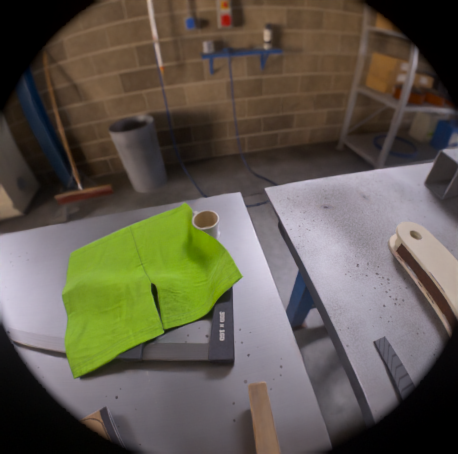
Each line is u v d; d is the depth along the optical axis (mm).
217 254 427
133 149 1829
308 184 626
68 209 1989
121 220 562
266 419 232
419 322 329
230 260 393
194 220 479
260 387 258
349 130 2478
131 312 356
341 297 380
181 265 448
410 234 428
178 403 280
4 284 426
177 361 322
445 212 511
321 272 420
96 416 250
